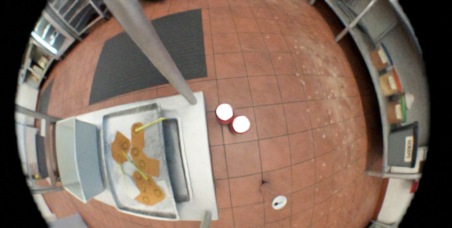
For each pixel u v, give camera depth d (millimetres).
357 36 451
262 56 615
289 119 553
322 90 586
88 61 631
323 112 562
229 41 630
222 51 616
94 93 565
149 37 97
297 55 625
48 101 558
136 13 66
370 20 397
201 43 622
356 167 494
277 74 596
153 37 102
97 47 656
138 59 605
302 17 711
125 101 562
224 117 432
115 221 413
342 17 484
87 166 243
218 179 502
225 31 646
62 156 219
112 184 265
